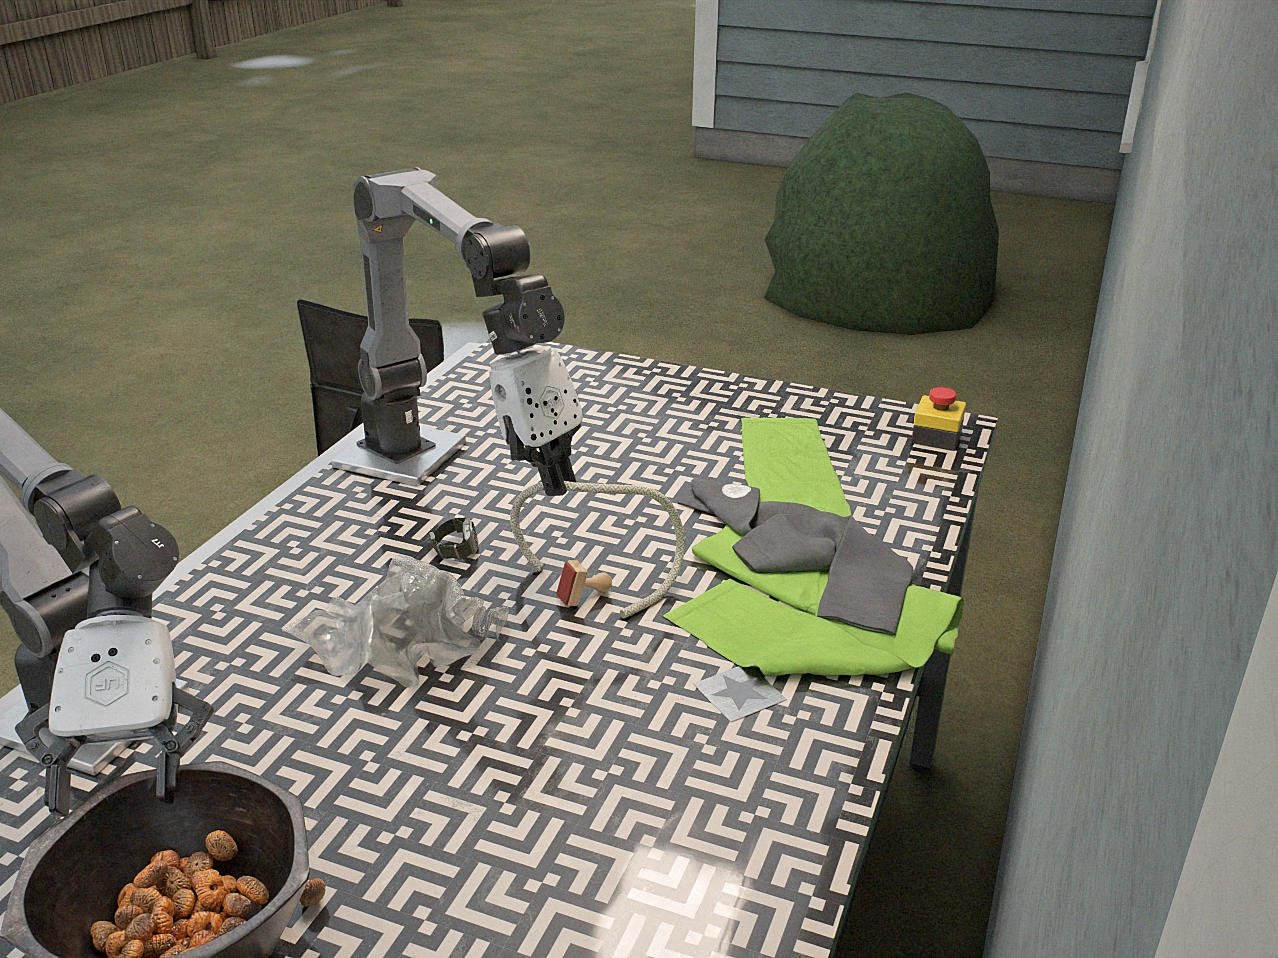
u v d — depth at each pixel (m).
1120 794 0.418
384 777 1.264
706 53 5.865
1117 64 5.253
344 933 1.092
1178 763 0.271
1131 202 2.130
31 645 1.253
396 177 1.577
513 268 1.423
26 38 6.865
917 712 2.262
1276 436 0.265
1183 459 0.389
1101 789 0.461
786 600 1.533
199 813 1.123
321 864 1.162
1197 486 0.348
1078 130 5.432
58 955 0.967
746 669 1.421
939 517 1.723
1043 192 5.602
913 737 2.292
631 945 1.084
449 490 1.776
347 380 2.971
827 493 1.773
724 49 5.833
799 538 1.599
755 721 1.344
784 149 5.951
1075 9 5.208
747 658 1.436
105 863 1.079
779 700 1.374
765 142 5.970
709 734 1.325
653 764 1.284
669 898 1.130
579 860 1.169
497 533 1.676
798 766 1.283
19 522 1.275
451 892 1.134
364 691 1.383
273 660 1.430
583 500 1.755
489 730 1.328
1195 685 0.276
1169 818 0.332
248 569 1.594
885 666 1.404
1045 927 0.609
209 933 1.023
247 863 1.112
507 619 1.504
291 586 1.561
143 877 1.048
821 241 4.108
